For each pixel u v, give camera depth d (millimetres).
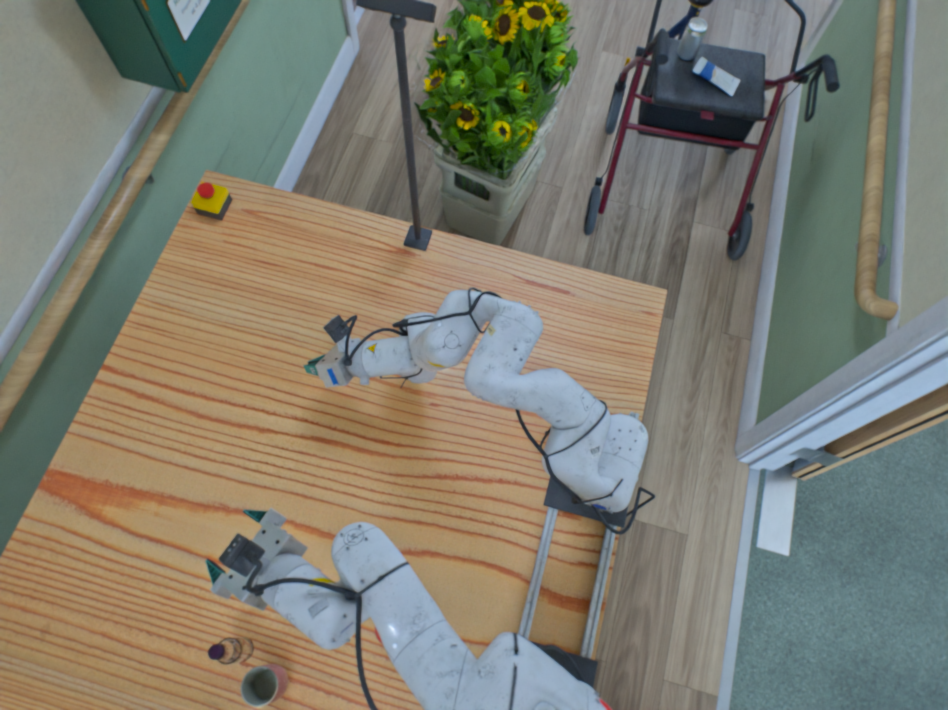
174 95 1730
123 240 1792
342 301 1673
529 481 1524
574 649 1397
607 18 3140
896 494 2351
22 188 1419
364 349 1385
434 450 1542
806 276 2216
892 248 1682
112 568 1422
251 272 1693
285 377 1594
